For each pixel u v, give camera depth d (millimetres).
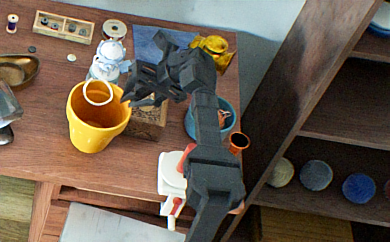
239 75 2442
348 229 2667
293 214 2673
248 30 2300
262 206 2676
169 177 1945
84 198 2088
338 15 1945
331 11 1991
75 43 2197
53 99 2084
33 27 2188
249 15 2257
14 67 2118
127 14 2279
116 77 2088
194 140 2066
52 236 2207
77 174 1967
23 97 2076
